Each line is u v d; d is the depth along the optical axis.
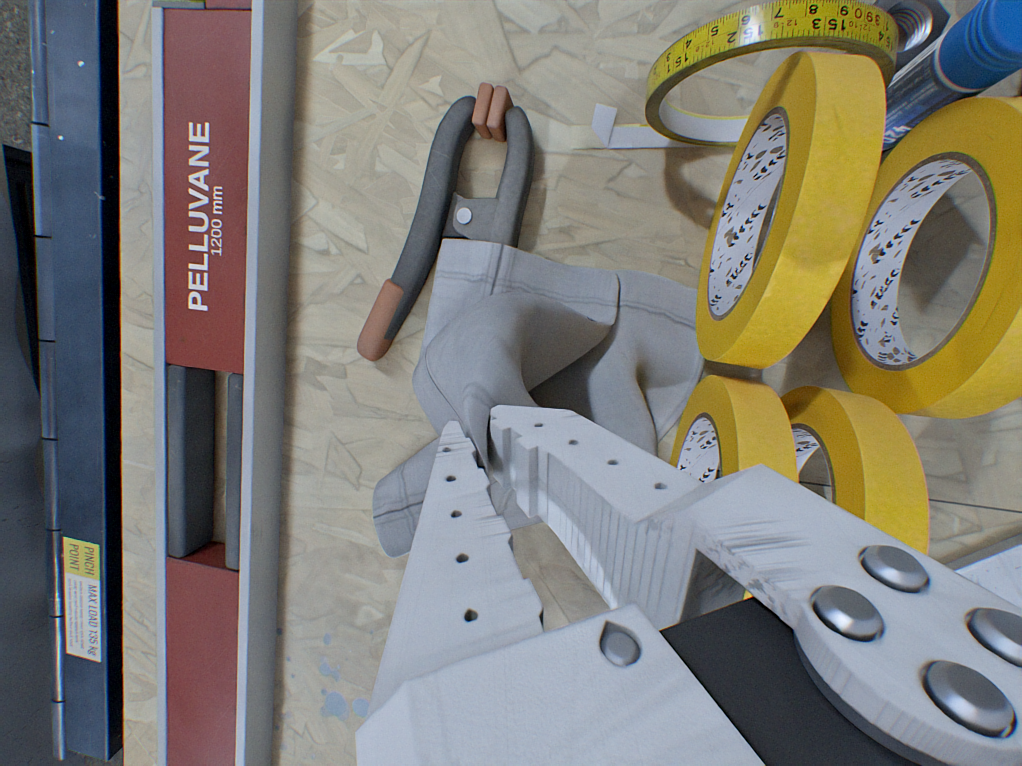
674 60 0.185
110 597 0.399
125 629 0.360
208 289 0.277
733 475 0.074
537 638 0.053
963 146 0.169
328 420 0.308
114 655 0.411
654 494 0.080
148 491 0.339
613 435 0.098
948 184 0.199
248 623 0.305
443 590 0.067
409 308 0.279
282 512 0.323
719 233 0.237
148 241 0.311
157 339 0.286
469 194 0.273
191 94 0.262
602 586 0.089
